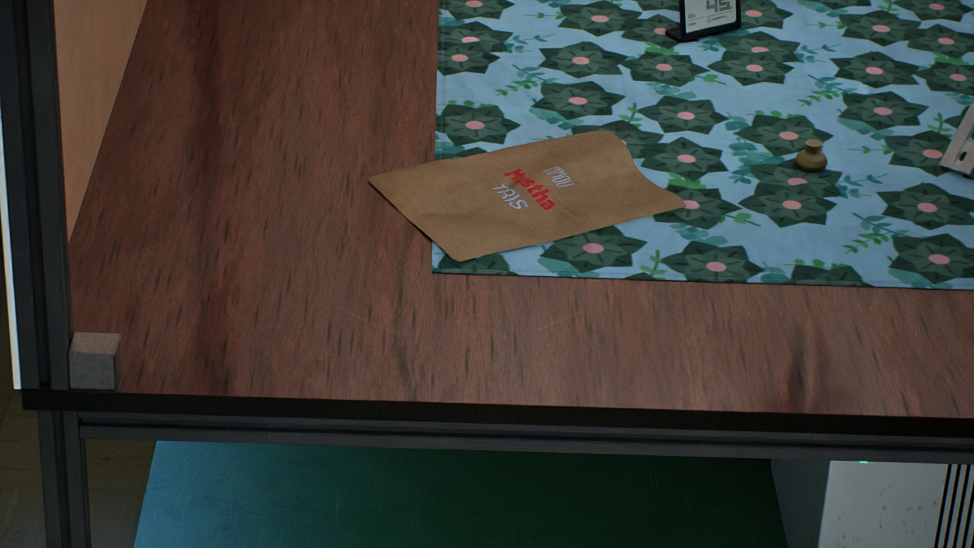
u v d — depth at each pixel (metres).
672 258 2.117
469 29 2.575
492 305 2.028
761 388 1.923
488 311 2.018
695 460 2.762
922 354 1.983
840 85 2.480
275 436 1.911
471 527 2.621
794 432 1.901
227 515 2.622
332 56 2.495
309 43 2.524
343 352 1.947
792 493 2.588
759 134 2.362
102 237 2.109
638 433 1.912
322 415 1.889
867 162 2.314
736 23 2.594
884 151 2.338
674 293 2.061
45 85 1.735
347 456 2.739
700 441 1.923
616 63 2.508
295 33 2.547
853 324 2.025
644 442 1.919
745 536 2.627
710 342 1.987
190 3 2.611
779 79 2.488
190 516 2.617
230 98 2.389
